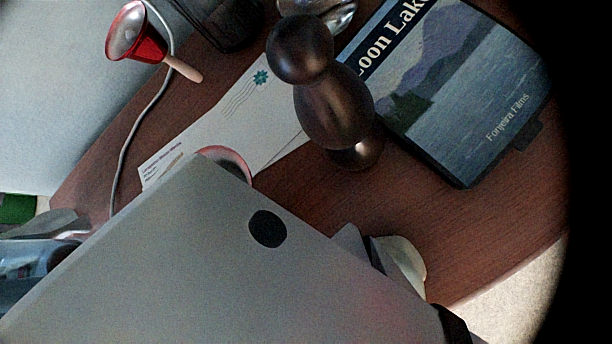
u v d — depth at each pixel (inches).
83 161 18.34
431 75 8.63
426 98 8.64
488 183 8.06
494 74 7.72
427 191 8.89
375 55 9.56
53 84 14.50
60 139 17.88
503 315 28.93
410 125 8.79
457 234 8.32
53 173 20.05
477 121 7.87
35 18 11.24
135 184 15.49
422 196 8.95
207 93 13.80
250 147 12.12
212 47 14.04
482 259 7.89
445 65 8.44
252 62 12.76
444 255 8.43
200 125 13.60
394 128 9.03
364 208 9.77
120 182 16.14
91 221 17.10
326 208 10.40
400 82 9.07
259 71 12.37
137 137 15.89
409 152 9.29
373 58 9.58
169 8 14.43
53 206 19.70
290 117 11.39
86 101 16.61
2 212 73.71
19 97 13.92
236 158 7.40
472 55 8.07
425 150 8.50
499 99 7.61
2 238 14.62
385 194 9.50
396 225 9.22
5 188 18.51
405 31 9.15
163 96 15.28
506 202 7.75
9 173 17.67
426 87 8.67
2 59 11.77
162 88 15.10
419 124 8.67
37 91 14.28
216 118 13.18
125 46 11.31
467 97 8.06
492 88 7.72
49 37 12.35
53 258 6.05
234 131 12.61
